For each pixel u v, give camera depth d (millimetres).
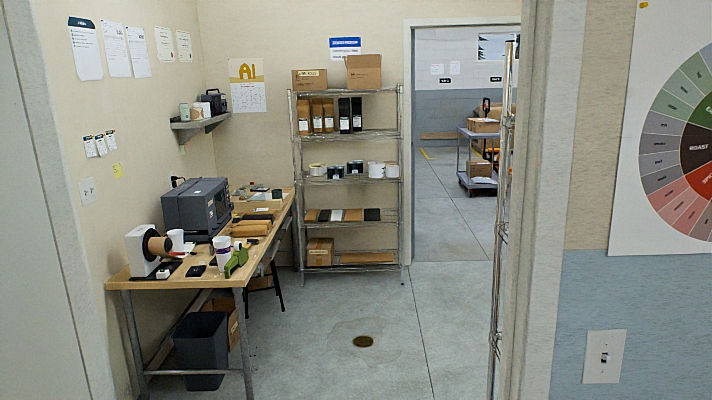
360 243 4135
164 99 2991
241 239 2787
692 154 763
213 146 3905
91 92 2200
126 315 2353
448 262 4211
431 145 10118
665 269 825
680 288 835
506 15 3595
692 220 794
